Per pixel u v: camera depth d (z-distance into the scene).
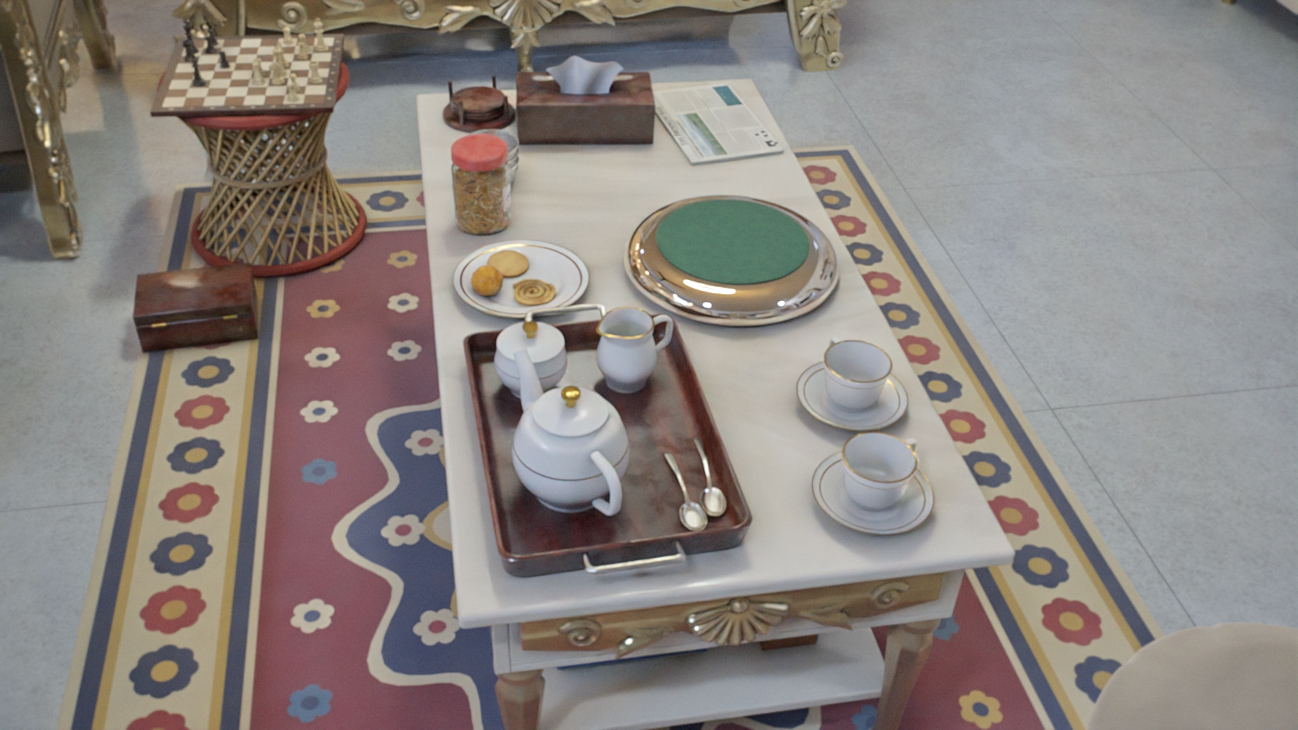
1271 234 2.790
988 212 2.817
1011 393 2.308
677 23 3.578
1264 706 1.229
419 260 2.567
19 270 2.492
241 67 2.408
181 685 1.723
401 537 1.957
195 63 2.314
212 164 2.472
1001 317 2.497
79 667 1.740
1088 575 1.951
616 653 1.382
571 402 1.329
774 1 3.228
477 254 1.760
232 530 1.955
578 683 1.595
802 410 1.546
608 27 3.537
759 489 1.432
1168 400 2.310
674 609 1.361
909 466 1.390
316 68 2.350
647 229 1.773
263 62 2.428
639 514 1.383
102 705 1.693
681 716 1.563
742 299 1.654
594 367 1.586
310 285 2.482
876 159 2.991
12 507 1.982
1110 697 1.259
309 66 2.347
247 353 2.305
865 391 1.491
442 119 2.109
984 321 2.484
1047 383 2.336
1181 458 2.184
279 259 2.496
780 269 1.701
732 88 2.245
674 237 1.754
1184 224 2.809
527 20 3.095
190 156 2.874
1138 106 3.272
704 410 1.482
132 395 2.199
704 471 1.442
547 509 1.384
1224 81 3.414
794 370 1.608
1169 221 2.817
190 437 2.119
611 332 1.550
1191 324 2.504
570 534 1.355
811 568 1.339
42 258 2.529
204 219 2.551
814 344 1.653
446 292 1.714
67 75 2.716
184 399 2.196
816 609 1.404
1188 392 2.331
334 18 2.998
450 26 3.059
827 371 1.503
